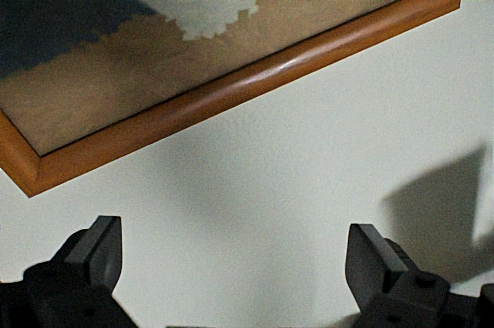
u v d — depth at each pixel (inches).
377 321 3.42
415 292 4.24
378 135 16.41
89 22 10.30
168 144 13.63
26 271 4.30
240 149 14.68
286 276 20.28
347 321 25.31
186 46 11.47
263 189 16.21
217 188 15.44
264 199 16.56
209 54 11.82
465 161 19.29
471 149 18.88
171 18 10.88
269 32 11.98
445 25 14.22
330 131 15.49
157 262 16.83
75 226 14.45
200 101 12.19
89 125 11.97
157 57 11.40
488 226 23.83
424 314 3.53
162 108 12.11
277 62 12.29
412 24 12.77
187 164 14.35
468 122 17.68
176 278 17.80
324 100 14.54
